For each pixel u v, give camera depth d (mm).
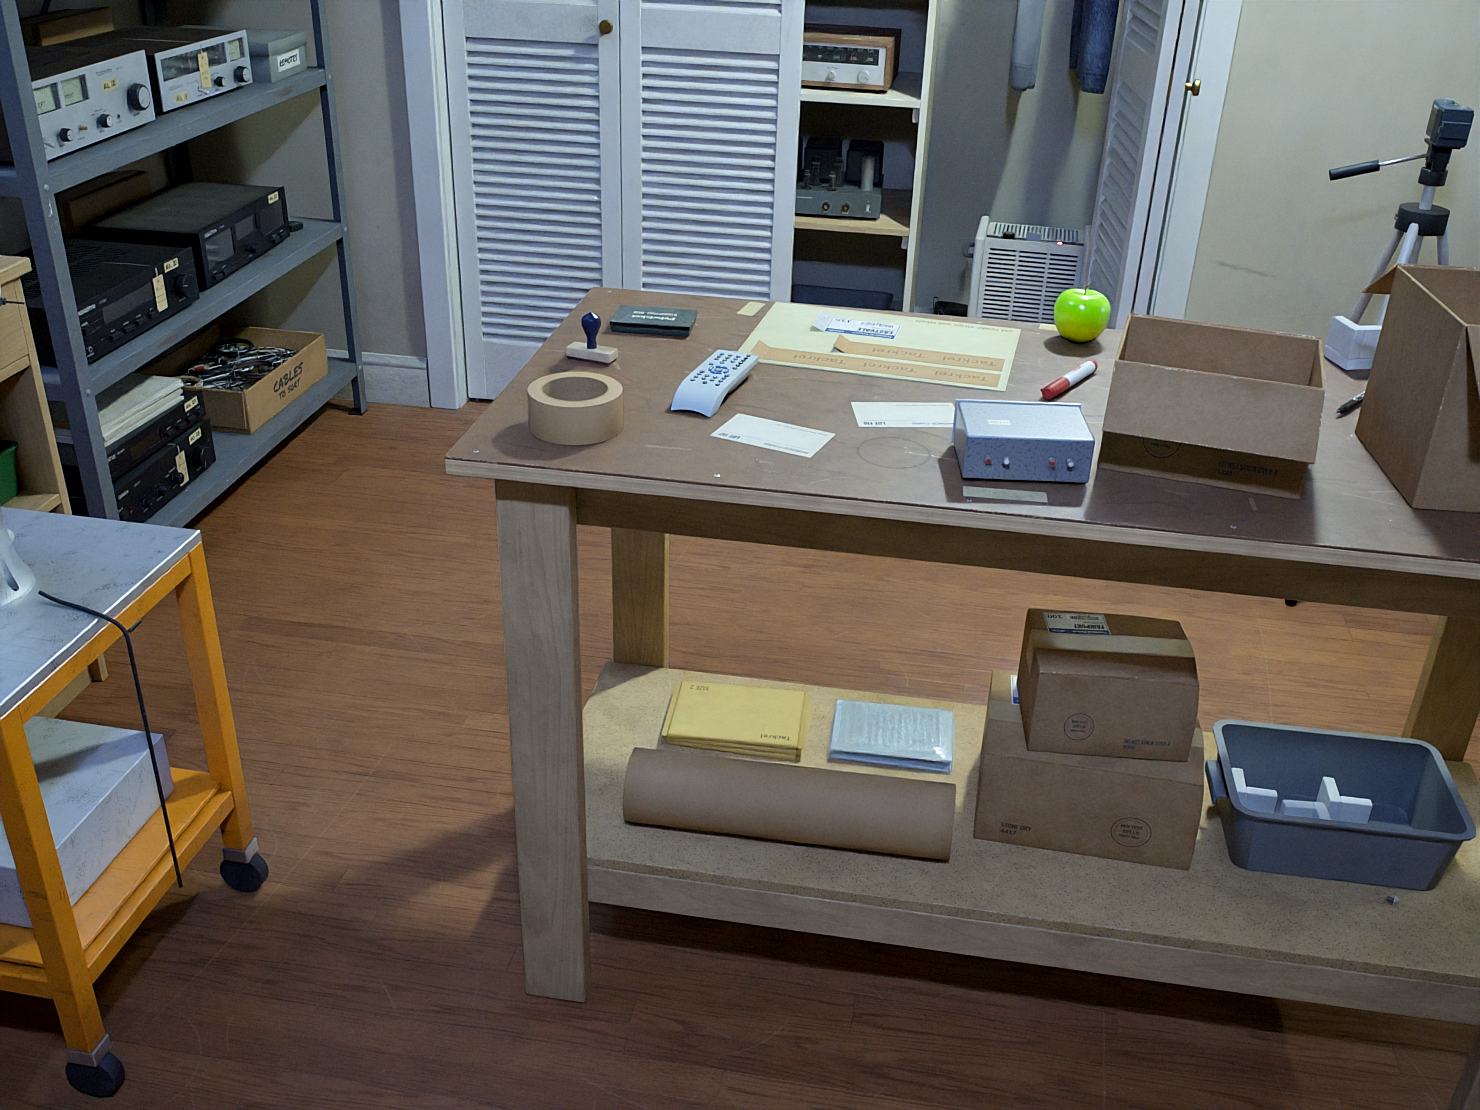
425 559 3124
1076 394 1784
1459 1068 1931
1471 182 3185
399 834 2300
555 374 1660
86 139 2569
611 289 2105
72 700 2605
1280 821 1862
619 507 1643
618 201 3590
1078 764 1876
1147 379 1505
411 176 3603
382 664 2745
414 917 2132
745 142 3483
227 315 3881
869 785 1898
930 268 4300
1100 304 1915
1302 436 1451
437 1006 1977
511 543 1647
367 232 3696
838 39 3651
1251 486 1537
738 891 1892
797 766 1937
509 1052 1909
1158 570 1566
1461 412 1460
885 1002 2010
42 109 2456
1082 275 3671
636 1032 1947
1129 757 1890
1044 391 1759
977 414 1568
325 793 2388
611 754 2113
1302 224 3291
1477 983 1760
